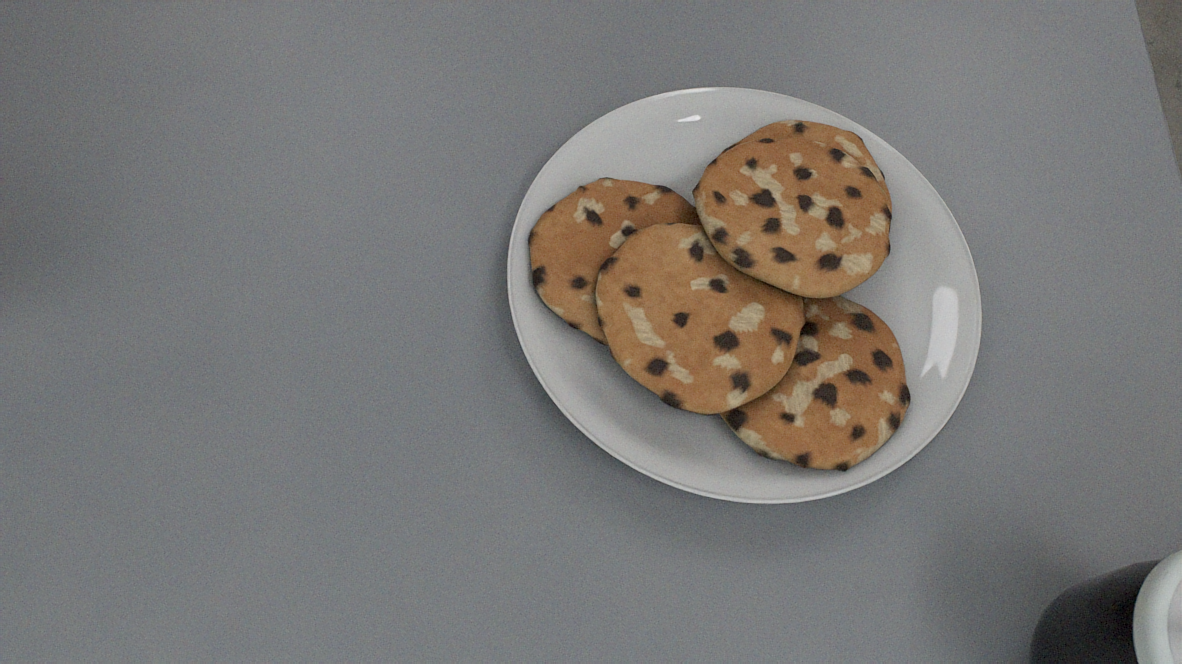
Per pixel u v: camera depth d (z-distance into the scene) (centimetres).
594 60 43.0
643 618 30.4
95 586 30.4
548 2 44.9
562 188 37.3
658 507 32.3
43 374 34.3
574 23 44.2
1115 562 31.6
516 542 31.5
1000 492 32.8
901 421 32.1
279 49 42.9
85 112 40.7
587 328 33.7
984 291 37.1
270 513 31.8
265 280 36.6
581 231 35.3
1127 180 40.2
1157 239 38.6
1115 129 41.7
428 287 36.6
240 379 34.4
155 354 34.8
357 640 29.8
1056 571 31.4
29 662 29.2
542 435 33.5
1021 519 32.3
